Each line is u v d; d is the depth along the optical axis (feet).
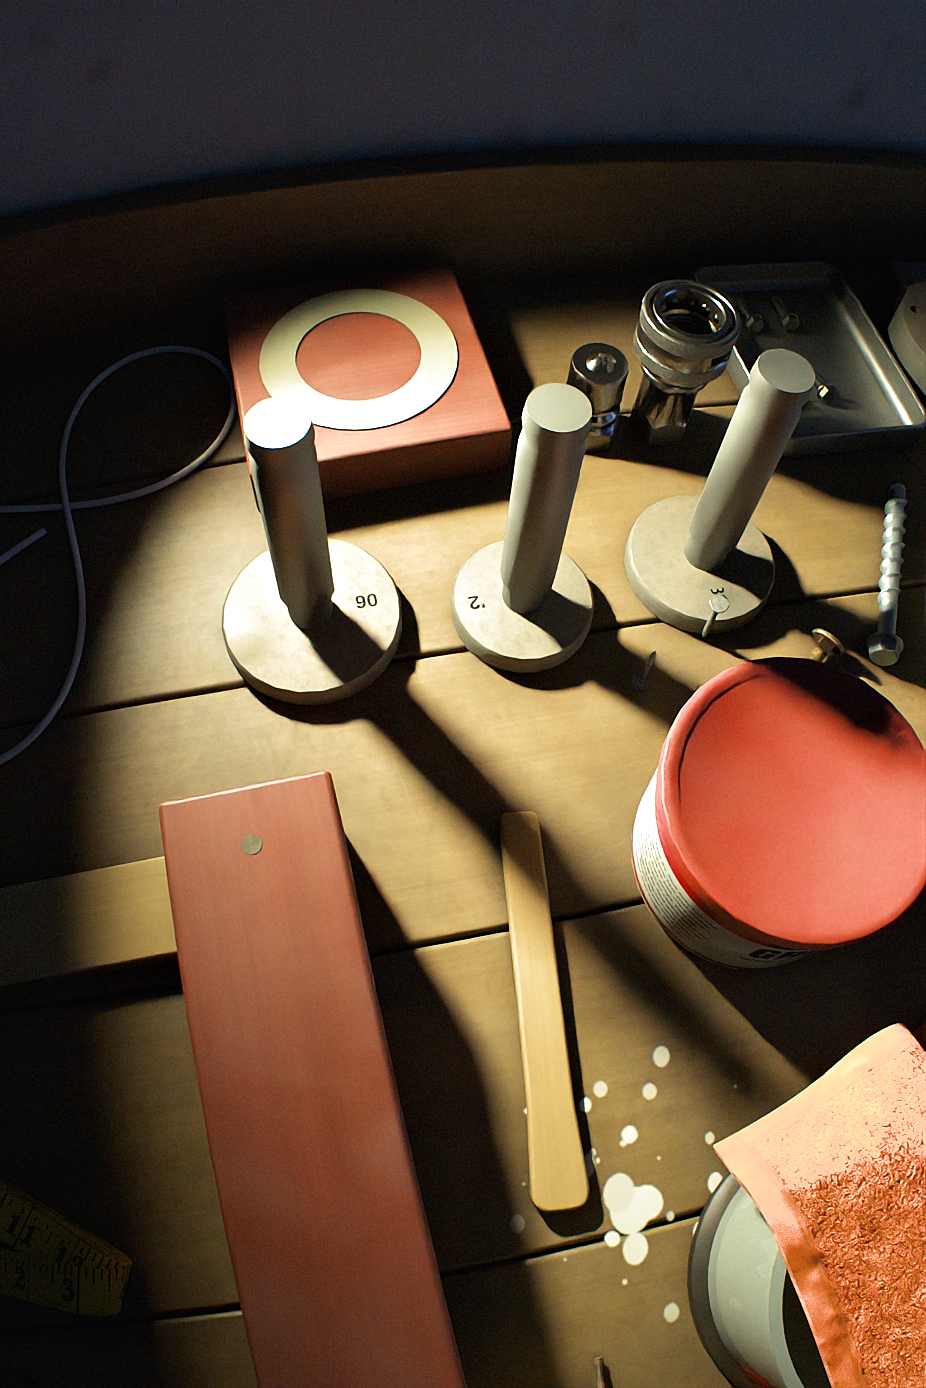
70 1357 1.106
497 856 1.429
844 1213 0.962
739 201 1.808
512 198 1.724
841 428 1.795
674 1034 1.333
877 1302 0.925
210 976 1.113
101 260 1.648
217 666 1.533
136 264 1.679
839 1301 0.926
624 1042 1.326
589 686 1.549
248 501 1.666
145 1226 1.189
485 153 1.668
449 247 1.810
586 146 1.696
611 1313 1.173
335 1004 1.108
